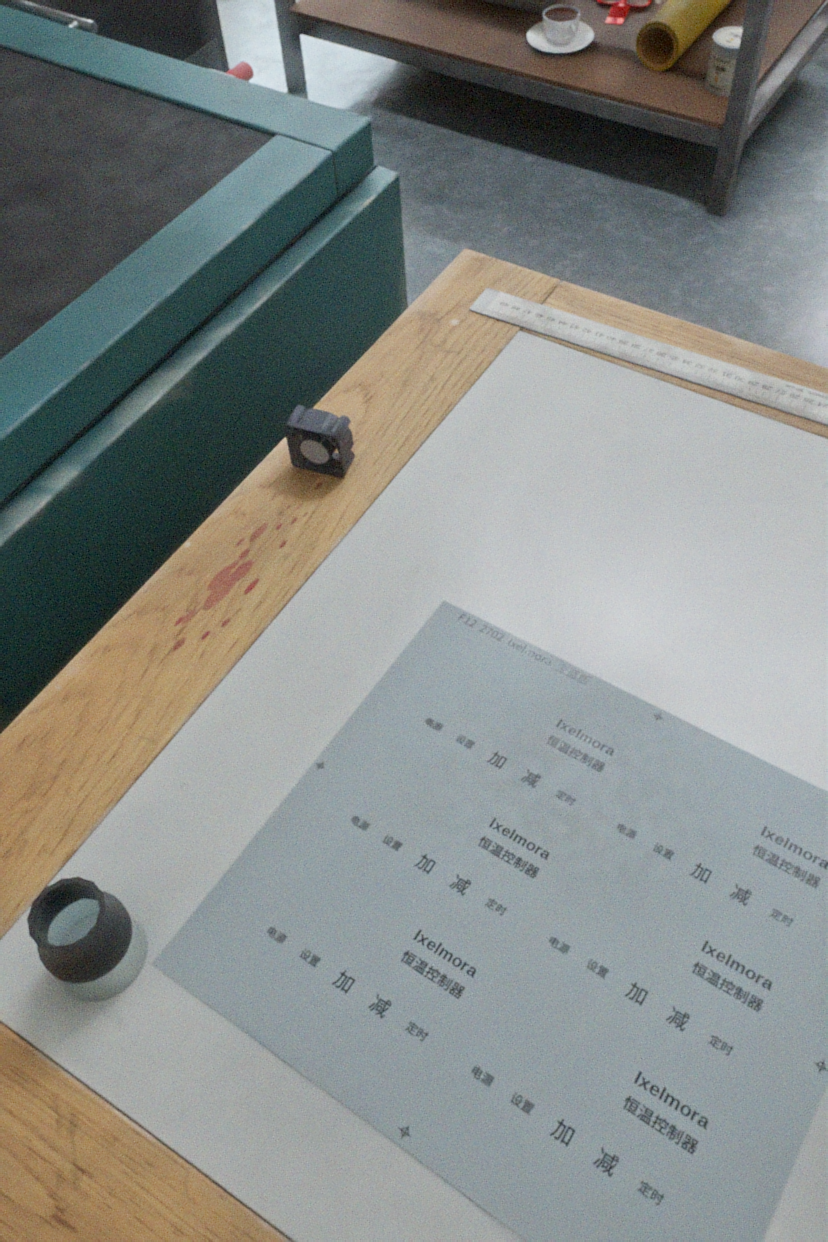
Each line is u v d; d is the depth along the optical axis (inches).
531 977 20.74
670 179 96.42
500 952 21.05
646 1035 20.02
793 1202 18.38
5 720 32.37
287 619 26.14
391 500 28.31
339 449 27.91
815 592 25.91
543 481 28.47
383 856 22.34
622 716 24.07
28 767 24.00
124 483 32.57
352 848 22.48
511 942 21.16
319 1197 18.72
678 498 27.89
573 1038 20.05
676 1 91.15
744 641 25.16
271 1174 18.97
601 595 26.14
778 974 20.58
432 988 20.70
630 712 24.13
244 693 24.93
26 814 23.31
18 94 39.42
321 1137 19.28
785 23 95.86
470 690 24.66
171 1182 18.95
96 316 31.50
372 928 21.45
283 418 38.83
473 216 94.53
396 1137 19.19
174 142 37.11
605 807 22.78
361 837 22.62
